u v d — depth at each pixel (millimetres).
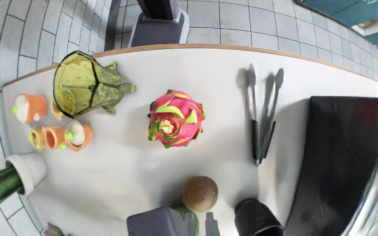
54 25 366
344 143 201
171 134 155
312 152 290
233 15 1118
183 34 864
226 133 297
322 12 1198
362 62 1449
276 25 1185
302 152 336
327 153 244
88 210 275
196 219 261
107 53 237
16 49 197
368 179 140
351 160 182
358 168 164
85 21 597
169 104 179
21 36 203
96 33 750
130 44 818
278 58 290
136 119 266
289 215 371
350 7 850
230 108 290
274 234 251
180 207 261
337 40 1319
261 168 322
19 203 185
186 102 188
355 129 177
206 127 289
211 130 291
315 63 306
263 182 330
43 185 241
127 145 270
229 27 1131
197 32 1102
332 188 218
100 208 279
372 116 143
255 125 278
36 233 205
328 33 1284
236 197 325
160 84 264
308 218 270
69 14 442
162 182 292
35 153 217
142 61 252
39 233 220
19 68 233
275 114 281
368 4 662
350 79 336
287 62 294
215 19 1103
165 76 263
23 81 192
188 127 184
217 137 295
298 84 306
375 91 375
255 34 1172
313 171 282
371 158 141
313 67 307
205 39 1121
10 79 199
